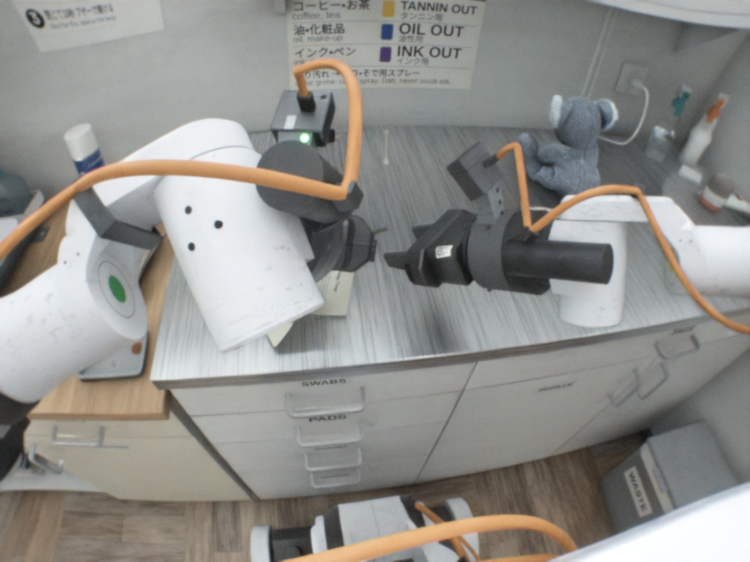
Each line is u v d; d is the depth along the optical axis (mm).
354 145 199
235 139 210
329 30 731
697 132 874
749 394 871
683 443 940
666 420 1193
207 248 196
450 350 533
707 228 305
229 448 740
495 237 405
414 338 543
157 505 1104
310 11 694
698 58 827
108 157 847
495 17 743
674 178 880
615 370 737
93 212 187
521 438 963
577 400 824
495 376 650
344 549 123
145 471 822
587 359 667
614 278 340
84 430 628
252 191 207
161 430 648
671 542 55
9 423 200
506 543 1094
